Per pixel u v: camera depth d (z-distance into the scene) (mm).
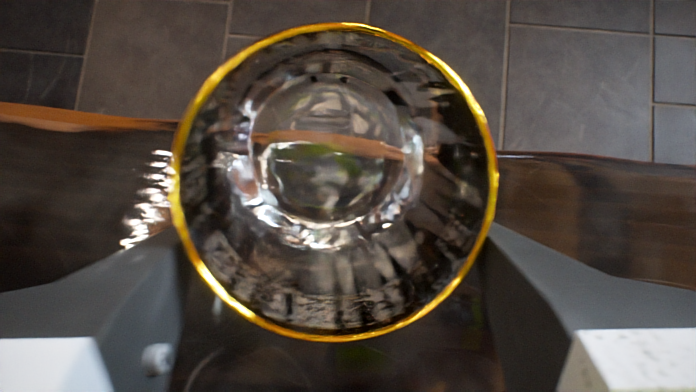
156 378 102
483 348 226
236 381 227
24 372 69
